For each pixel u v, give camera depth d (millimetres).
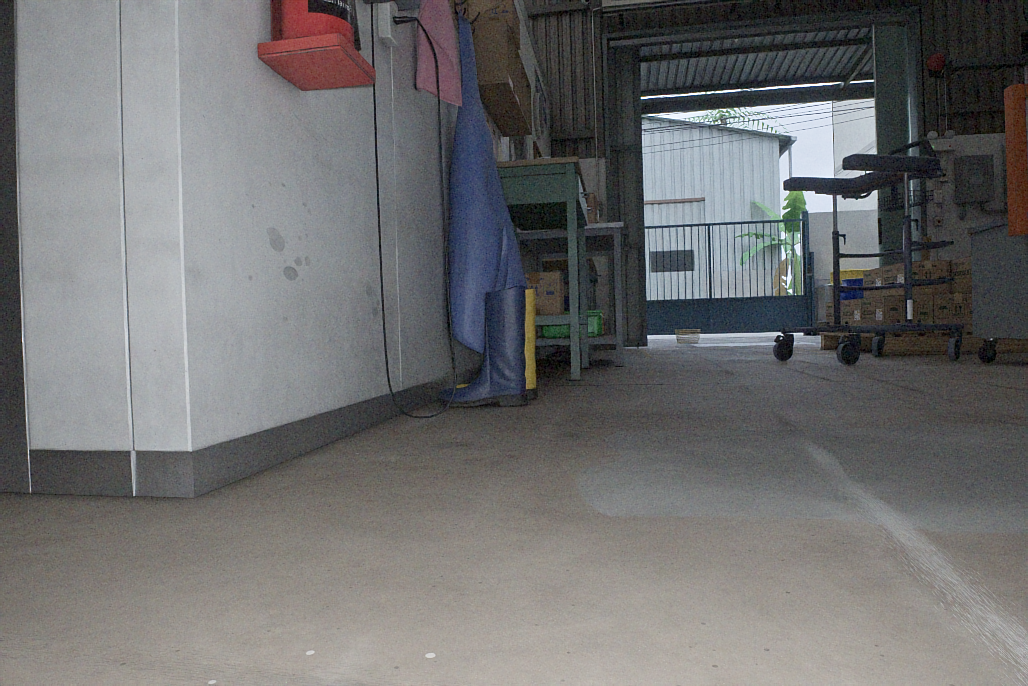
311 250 1346
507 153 3855
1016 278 2872
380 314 1731
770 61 8536
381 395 1724
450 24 2035
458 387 2175
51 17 969
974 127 5921
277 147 1216
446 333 2391
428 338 2164
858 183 3783
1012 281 2903
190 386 952
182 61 945
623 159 6691
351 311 1543
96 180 961
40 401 990
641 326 6689
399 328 1881
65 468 980
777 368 3253
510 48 3093
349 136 1552
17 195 982
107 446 970
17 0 979
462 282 2338
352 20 1204
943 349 4034
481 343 2342
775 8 6153
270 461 1160
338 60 1165
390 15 1751
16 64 979
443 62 2087
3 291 991
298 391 1277
